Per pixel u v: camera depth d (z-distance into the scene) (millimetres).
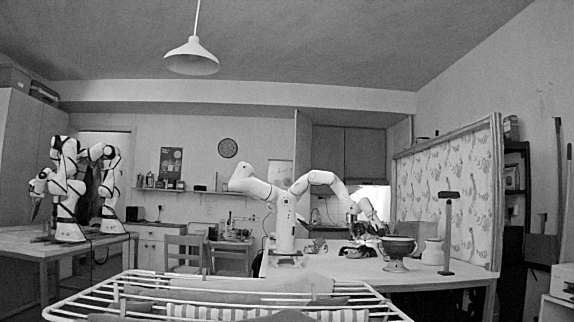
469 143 1787
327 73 3515
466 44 2582
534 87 1888
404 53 2900
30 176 2732
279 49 2985
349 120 4385
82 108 4060
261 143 4384
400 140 4220
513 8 1937
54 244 1848
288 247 1762
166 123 4352
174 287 949
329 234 4336
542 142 1822
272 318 629
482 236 1606
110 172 2664
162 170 4285
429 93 3552
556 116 1690
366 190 4994
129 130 4306
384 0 2108
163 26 2555
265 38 2777
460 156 1882
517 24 2011
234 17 2437
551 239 1615
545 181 1783
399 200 2902
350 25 2489
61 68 3334
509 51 2137
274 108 3965
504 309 1819
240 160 4348
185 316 744
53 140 2053
